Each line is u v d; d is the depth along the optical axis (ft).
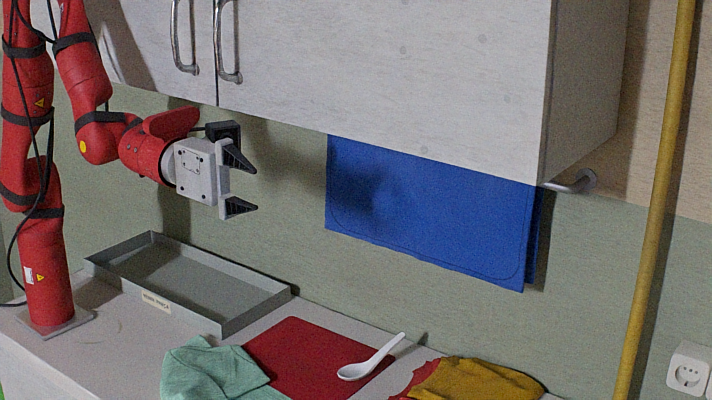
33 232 4.857
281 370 4.770
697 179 3.697
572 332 4.383
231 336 5.122
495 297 4.633
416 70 3.378
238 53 3.974
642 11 3.619
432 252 4.493
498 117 3.209
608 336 4.249
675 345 4.015
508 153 3.231
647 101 3.741
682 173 3.737
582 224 4.155
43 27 4.969
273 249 5.651
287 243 5.547
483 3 3.093
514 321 4.601
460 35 3.200
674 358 3.872
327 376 4.721
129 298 5.536
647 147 3.811
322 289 5.475
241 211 3.593
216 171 3.589
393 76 3.458
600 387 4.371
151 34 4.333
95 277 5.798
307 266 5.496
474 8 3.124
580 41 3.220
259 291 5.647
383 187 4.566
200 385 4.450
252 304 5.480
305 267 5.511
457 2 3.161
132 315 5.328
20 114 4.421
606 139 3.772
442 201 4.351
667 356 4.061
